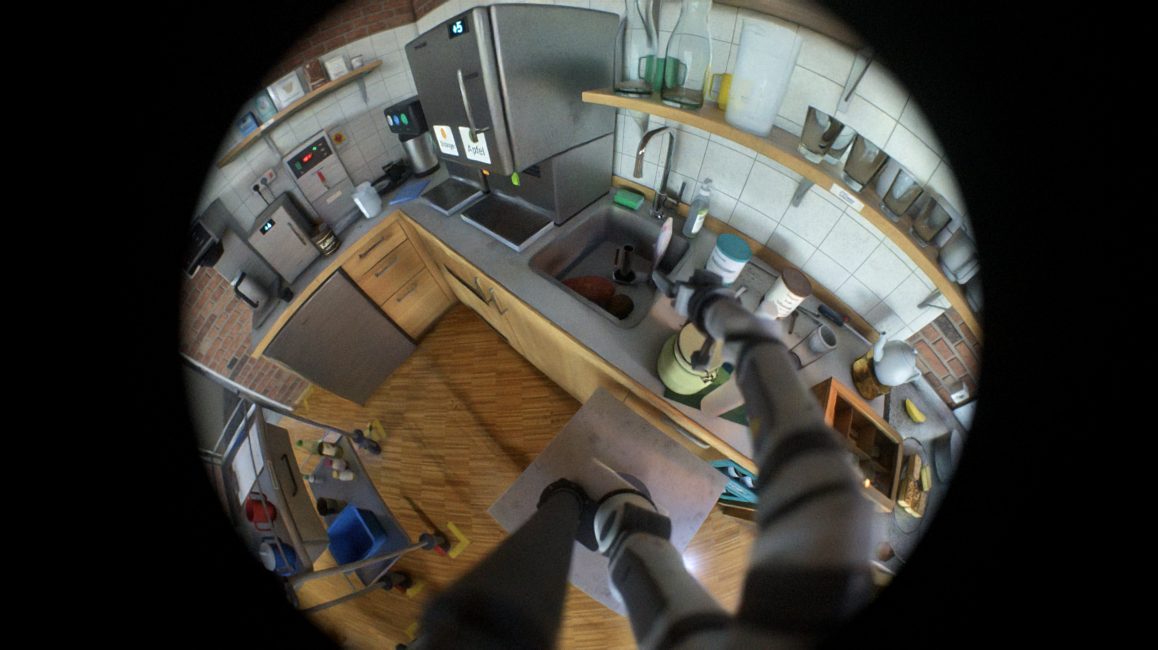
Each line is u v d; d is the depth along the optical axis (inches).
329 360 38.80
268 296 26.28
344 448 36.70
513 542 4.31
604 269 36.83
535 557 3.68
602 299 32.35
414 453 48.01
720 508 41.32
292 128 22.14
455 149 21.86
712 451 23.95
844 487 2.10
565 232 30.99
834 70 8.67
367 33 20.47
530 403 55.08
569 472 22.00
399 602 27.82
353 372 45.63
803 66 10.49
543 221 30.69
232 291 24.71
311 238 28.49
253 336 23.99
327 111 26.41
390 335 51.17
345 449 36.63
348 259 35.06
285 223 23.70
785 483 2.85
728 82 14.56
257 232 19.57
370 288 42.13
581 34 14.43
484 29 9.60
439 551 33.39
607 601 15.06
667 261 35.02
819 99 11.79
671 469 21.77
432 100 17.51
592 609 31.44
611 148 29.40
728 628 2.25
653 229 32.59
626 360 22.26
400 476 44.81
